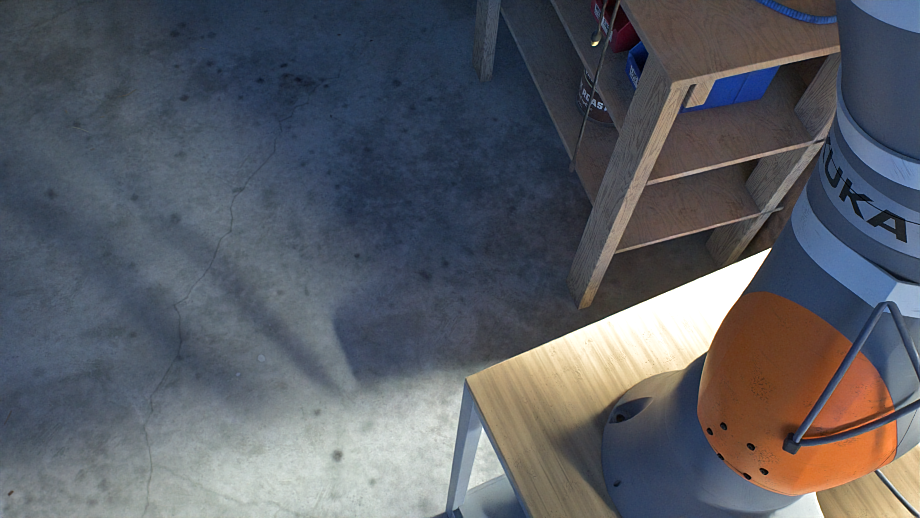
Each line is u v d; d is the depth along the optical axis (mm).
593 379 988
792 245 506
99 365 1884
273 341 1937
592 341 1014
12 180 2131
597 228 1738
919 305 449
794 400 519
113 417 1823
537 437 947
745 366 544
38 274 1995
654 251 2122
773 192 1773
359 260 2063
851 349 470
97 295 1975
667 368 1000
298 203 2141
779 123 1612
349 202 2151
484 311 2007
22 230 2056
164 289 1992
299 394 1873
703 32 1254
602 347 1010
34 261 2013
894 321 463
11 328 1919
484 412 959
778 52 1240
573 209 2177
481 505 1620
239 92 2323
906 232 424
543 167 2243
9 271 1995
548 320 2004
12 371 1866
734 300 1054
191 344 1922
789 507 770
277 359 1914
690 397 772
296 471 1783
